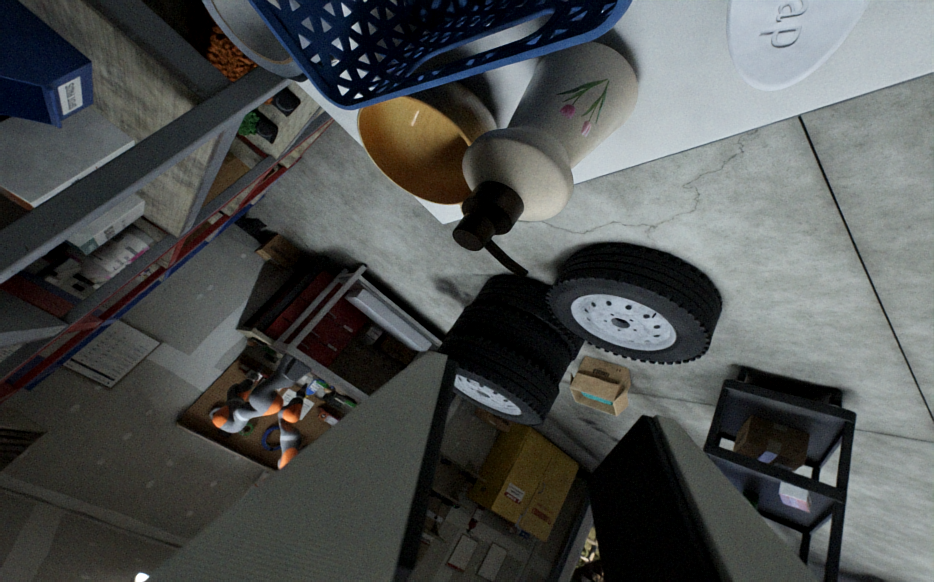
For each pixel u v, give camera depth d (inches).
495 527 205.21
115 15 16.51
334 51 10.87
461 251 93.51
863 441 78.56
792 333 64.02
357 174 87.86
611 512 2.56
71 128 24.58
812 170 43.17
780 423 77.69
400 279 125.92
